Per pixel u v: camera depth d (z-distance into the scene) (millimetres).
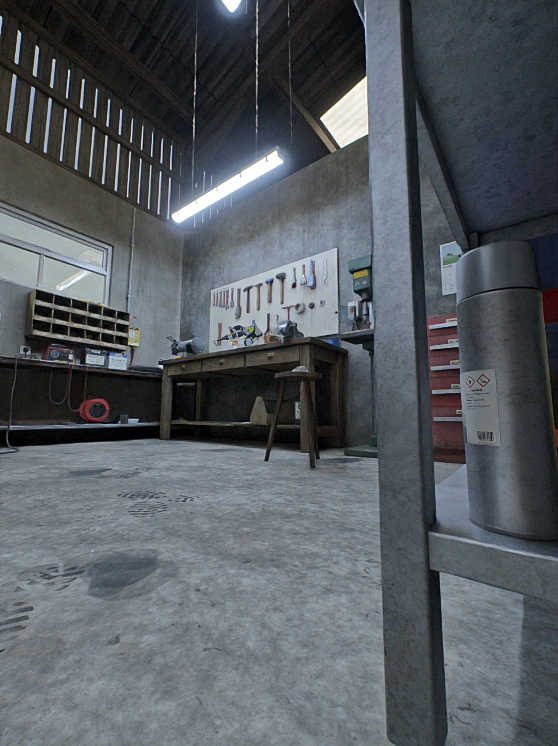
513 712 326
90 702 334
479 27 395
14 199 3254
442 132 541
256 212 3982
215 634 437
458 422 2000
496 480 265
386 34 331
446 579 588
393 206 308
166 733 302
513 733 305
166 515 945
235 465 1871
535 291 274
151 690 349
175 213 3616
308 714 322
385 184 315
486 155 588
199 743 293
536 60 431
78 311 3461
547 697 344
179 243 4811
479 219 779
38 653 401
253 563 645
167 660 391
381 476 289
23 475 1535
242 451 2574
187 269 4743
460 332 306
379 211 316
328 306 3197
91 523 873
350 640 427
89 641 423
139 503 1069
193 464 1898
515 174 634
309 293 3352
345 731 305
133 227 4201
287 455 2343
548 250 1144
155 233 4501
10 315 3162
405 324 290
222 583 568
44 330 3359
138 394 4140
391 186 311
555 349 972
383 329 302
